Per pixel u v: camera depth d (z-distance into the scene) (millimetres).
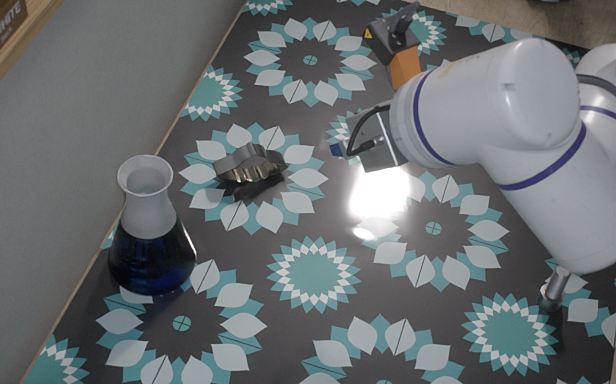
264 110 1388
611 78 956
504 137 852
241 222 1254
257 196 1284
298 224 1258
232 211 1264
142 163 1095
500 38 1530
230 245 1228
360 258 1229
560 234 907
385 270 1220
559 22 1568
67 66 1014
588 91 971
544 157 868
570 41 1539
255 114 1382
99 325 1139
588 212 889
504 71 832
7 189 960
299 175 1313
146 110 1292
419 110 922
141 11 1173
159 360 1114
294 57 1466
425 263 1232
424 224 1273
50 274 1130
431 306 1190
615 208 896
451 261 1237
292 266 1214
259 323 1156
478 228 1275
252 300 1177
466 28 1540
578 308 1203
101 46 1086
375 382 1116
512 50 841
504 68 833
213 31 1486
